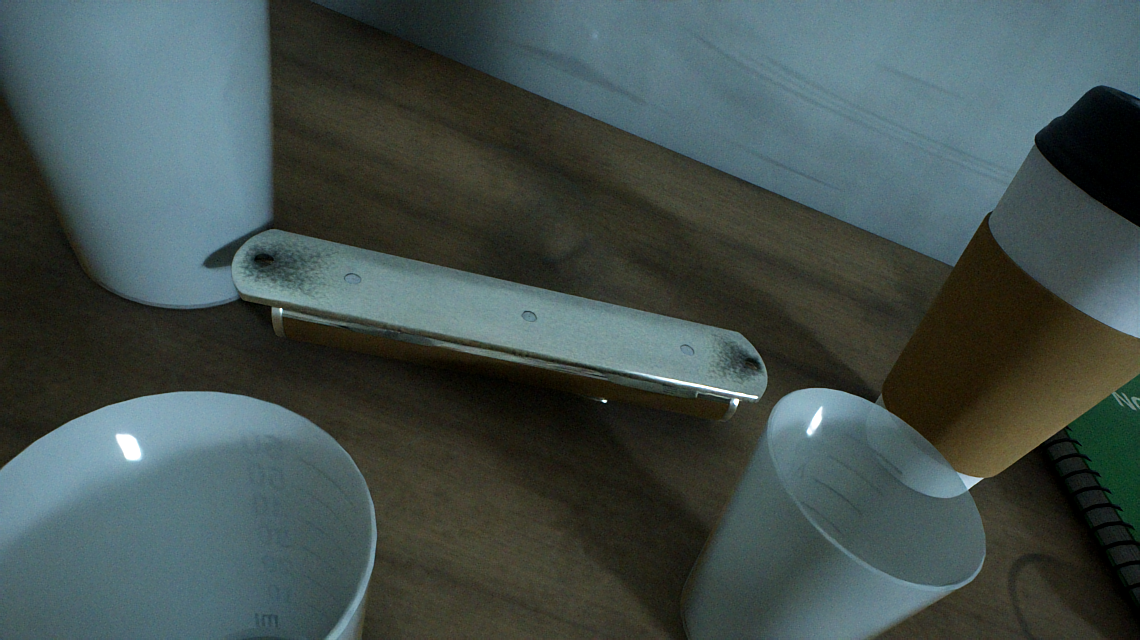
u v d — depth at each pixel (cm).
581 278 24.5
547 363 18.6
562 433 19.1
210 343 17.5
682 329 19.8
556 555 16.3
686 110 34.1
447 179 26.3
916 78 30.9
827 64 31.3
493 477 17.3
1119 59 28.7
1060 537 22.7
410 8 33.7
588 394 19.6
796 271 29.9
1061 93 30.0
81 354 16.1
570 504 17.5
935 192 34.1
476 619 14.6
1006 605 19.8
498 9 32.9
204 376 16.7
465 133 29.2
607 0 31.5
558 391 20.2
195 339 17.4
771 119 33.5
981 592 19.8
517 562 15.8
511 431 18.5
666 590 16.6
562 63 33.9
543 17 32.7
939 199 34.3
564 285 23.9
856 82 31.5
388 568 14.8
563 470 18.2
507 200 26.6
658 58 32.8
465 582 15.1
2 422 14.4
